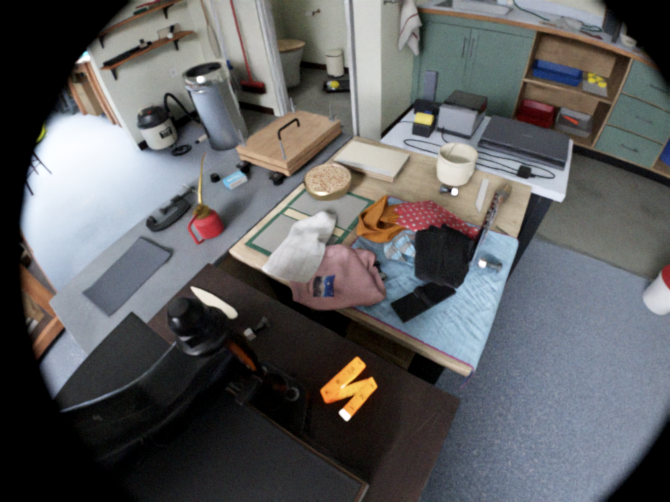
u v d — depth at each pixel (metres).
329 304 0.654
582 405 1.159
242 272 0.865
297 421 0.448
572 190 2.035
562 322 1.409
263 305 0.642
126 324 0.398
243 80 2.662
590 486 0.954
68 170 2.521
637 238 1.733
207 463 0.284
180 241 0.799
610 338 1.338
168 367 0.275
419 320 0.629
